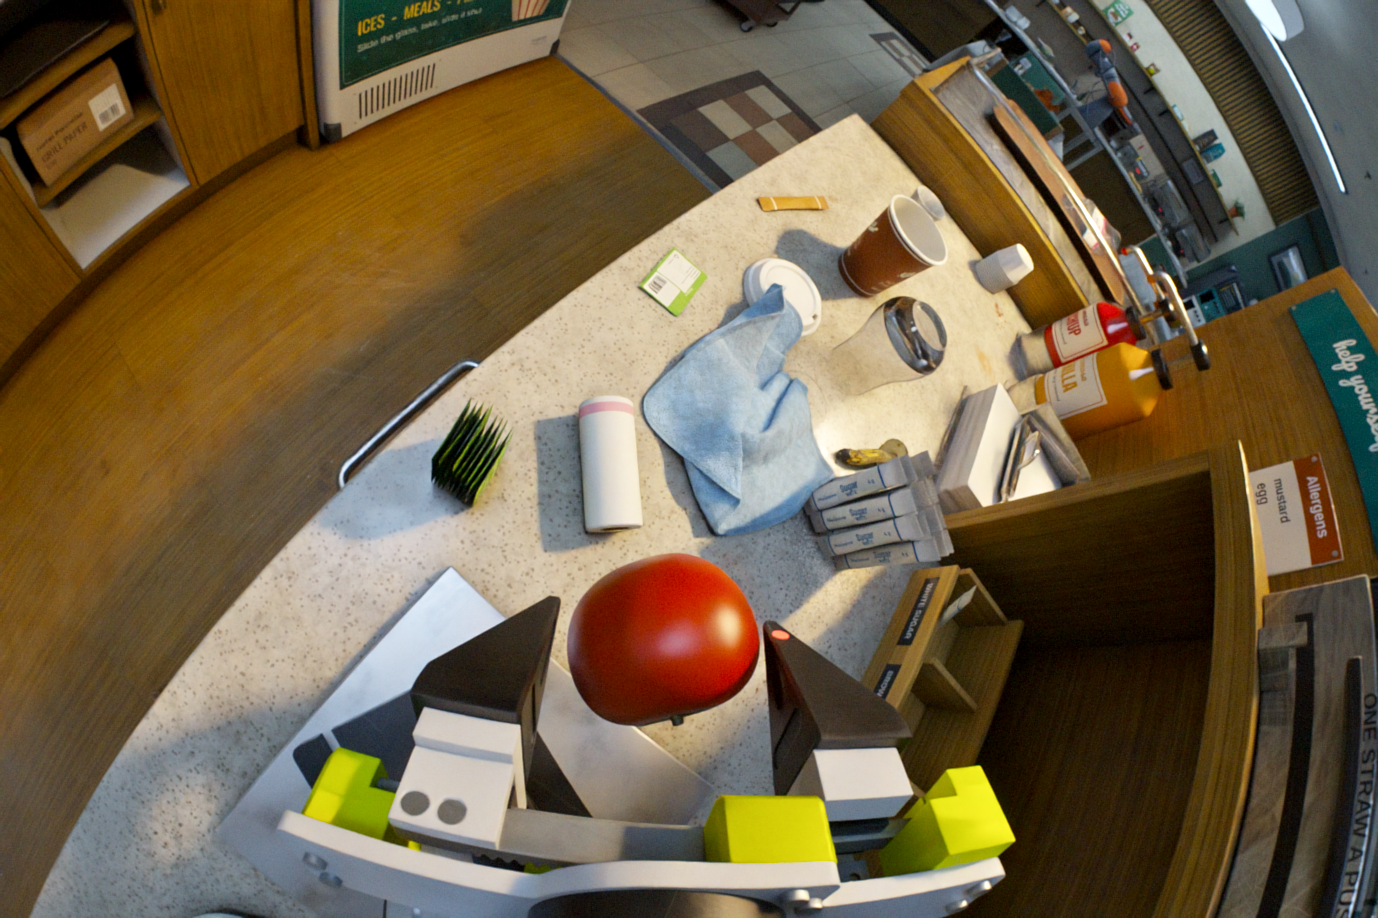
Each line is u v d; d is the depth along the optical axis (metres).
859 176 0.566
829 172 0.537
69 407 0.697
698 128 1.787
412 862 0.074
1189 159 2.827
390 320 1.135
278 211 1.040
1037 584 0.385
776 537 0.378
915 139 0.611
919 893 0.081
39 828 0.398
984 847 0.083
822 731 0.109
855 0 3.333
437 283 1.208
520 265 1.323
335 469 1.011
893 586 0.420
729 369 0.365
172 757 0.174
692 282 0.398
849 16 3.062
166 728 0.177
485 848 0.081
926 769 0.348
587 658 0.145
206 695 0.195
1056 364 0.598
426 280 1.197
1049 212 0.657
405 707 0.231
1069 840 0.269
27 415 0.622
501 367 0.317
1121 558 0.305
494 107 1.407
